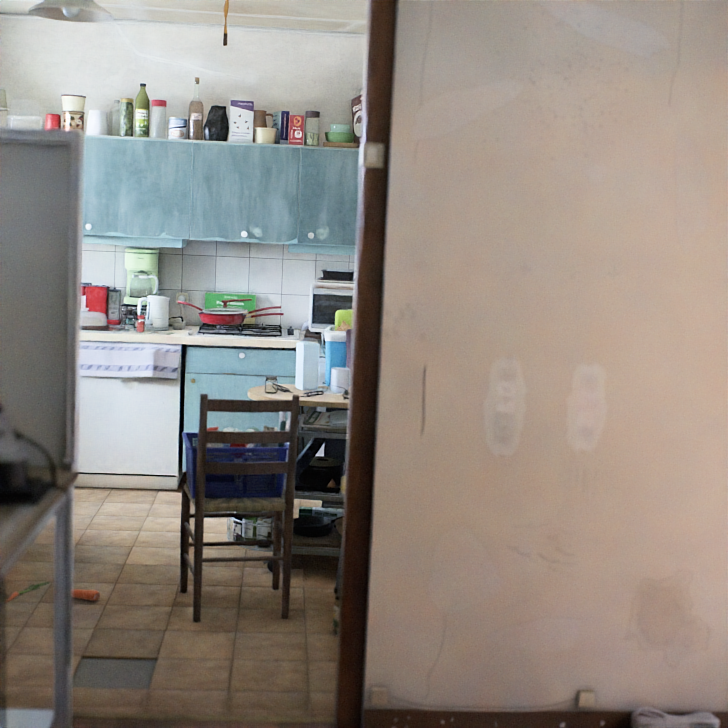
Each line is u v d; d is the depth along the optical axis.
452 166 3.130
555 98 3.124
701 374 3.261
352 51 6.523
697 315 3.237
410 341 3.187
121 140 6.157
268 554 5.108
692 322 3.239
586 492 3.284
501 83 3.108
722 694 3.402
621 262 3.200
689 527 3.322
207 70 6.478
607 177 3.165
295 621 4.273
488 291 3.184
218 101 6.507
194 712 3.443
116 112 6.474
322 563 5.014
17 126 6.445
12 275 2.748
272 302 6.678
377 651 3.304
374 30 3.100
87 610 4.275
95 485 6.153
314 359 5.003
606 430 3.264
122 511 5.713
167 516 5.662
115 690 3.572
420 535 3.266
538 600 3.319
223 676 3.726
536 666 3.346
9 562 2.203
